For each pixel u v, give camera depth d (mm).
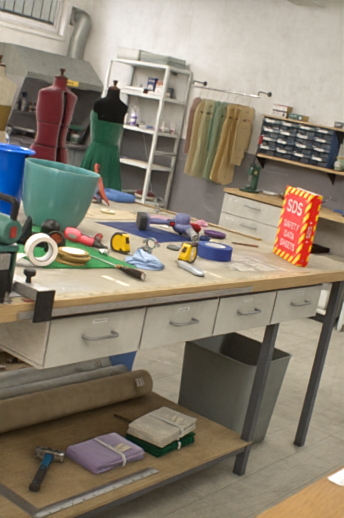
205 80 7457
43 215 2880
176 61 7401
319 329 5995
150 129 7685
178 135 7629
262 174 7091
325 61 6656
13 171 3001
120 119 6010
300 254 3221
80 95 8357
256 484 3144
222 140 7035
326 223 6673
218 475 3162
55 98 5457
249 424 3154
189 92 7581
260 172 7104
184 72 7436
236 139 6922
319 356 3544
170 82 7725
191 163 7309
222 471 3206
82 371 3413
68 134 8283
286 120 6696
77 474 2605
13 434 2808
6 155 2966
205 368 3415
